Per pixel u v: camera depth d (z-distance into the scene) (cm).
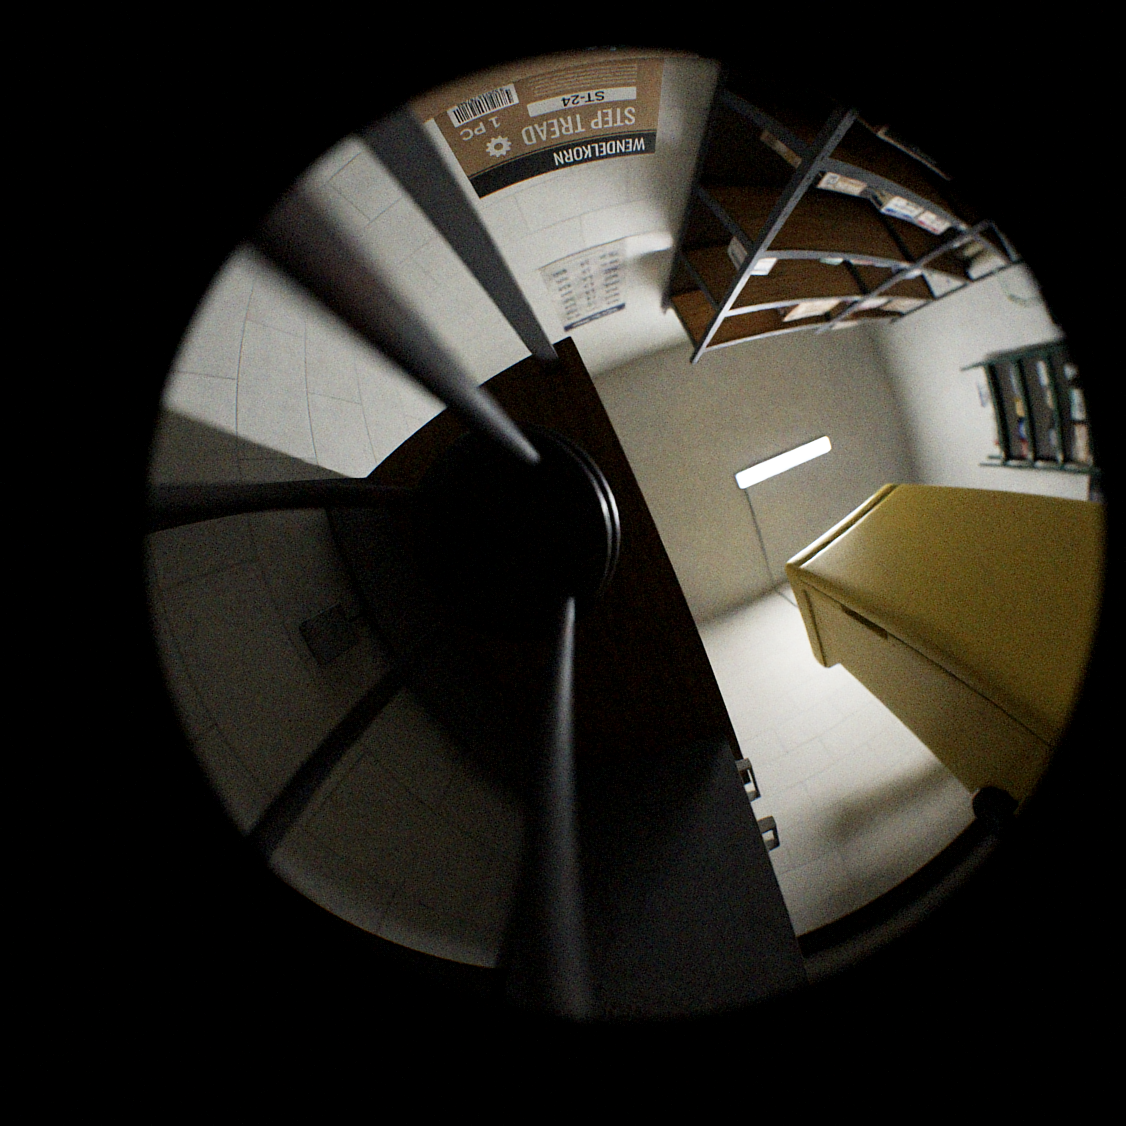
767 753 110.5
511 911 22.2
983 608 26.9
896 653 50.2
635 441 235.3
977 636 24.9
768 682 159.2
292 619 23.8
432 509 33.2
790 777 90.0
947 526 52.0
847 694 114.0
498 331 108.8
